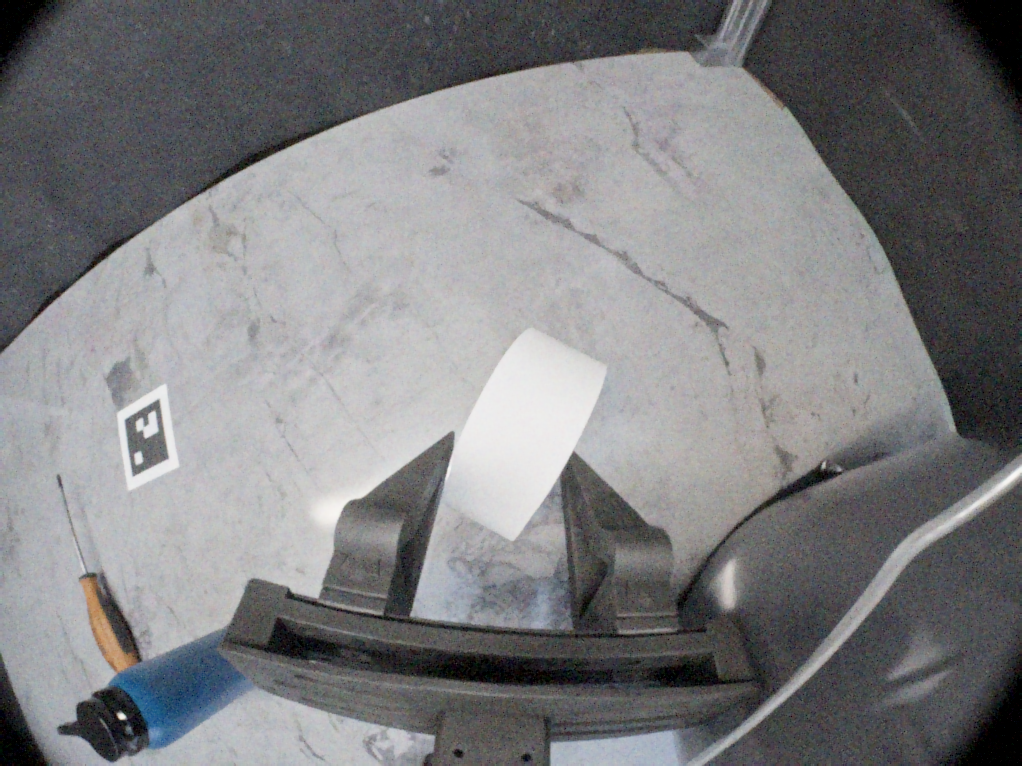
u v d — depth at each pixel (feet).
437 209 0.922
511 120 0.982
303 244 0.919
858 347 0.818
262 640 0.272
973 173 0.479
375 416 0.822
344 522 0.361
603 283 0.868
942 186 0.589
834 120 0.830
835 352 0.818
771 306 0.847
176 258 0.938
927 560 0.196
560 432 0.486
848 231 0.892
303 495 0.791
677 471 0.778
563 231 0.898
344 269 0.897
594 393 0.512
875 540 0.280
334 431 0.818
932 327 0.762
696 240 0.887
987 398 0.621
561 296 0.864
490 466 0.513
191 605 0.736
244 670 0.281
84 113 0.531
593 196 0.918
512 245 0.894
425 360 0.843
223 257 0.926
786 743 0.212
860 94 0.691
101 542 0.767
